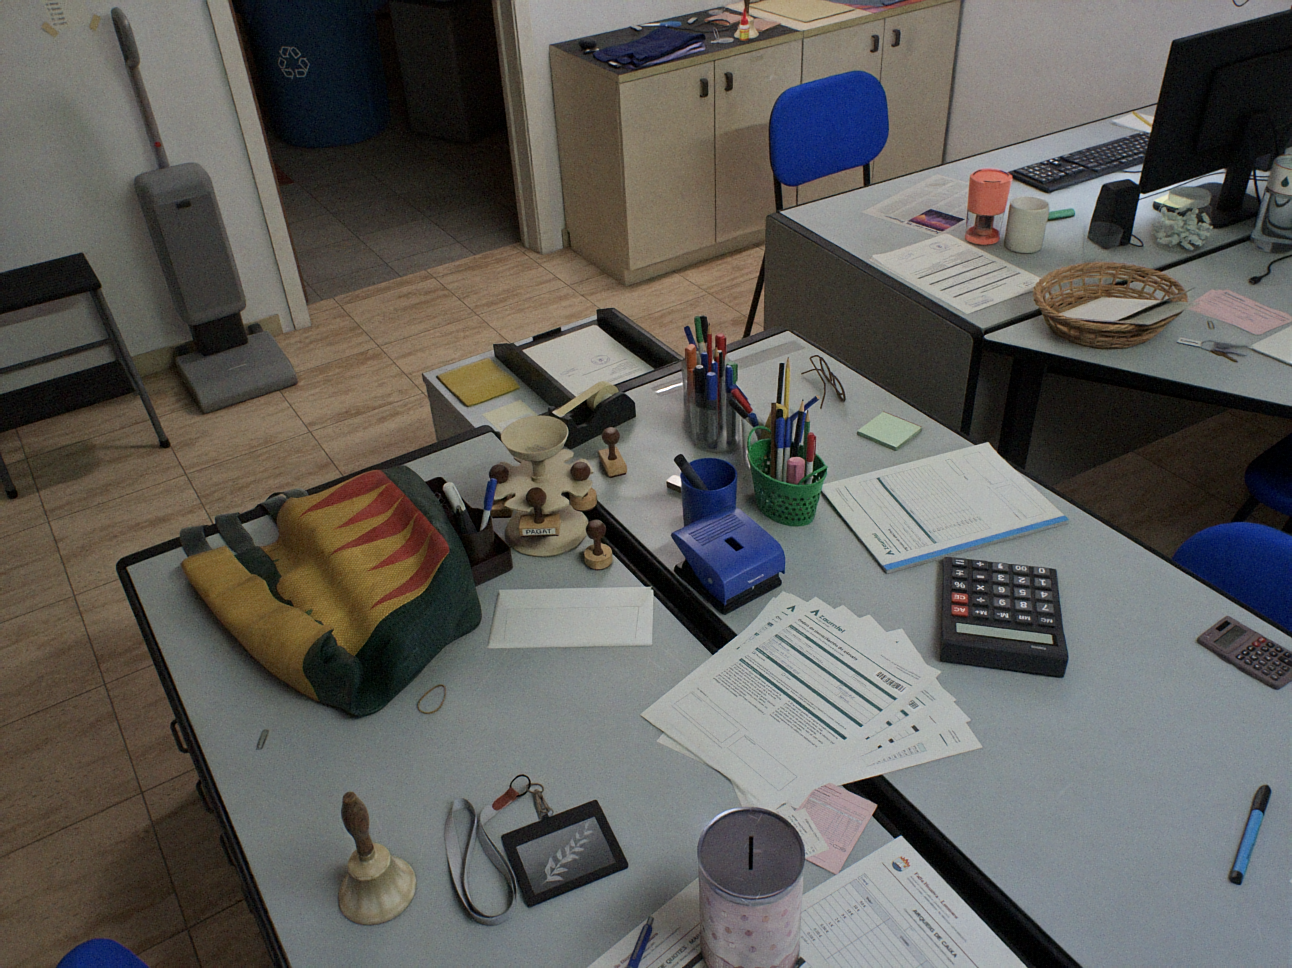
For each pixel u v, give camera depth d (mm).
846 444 1829
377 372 3560
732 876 1023
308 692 1412
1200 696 1367
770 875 1022
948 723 1347
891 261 2356
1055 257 2337
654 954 1128
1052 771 1287
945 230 2468
